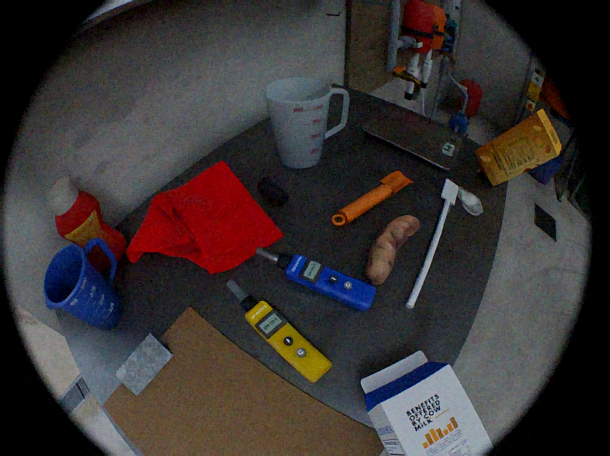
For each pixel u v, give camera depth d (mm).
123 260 399
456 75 2326
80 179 340
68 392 832
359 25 671
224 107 528
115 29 242
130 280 376
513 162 394
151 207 430
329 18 588
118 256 382
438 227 405
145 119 396
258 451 227
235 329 331
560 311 993
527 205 1560
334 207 452
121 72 304
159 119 421
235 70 490
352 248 402
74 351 287
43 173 268
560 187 1711
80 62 230
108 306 302
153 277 380
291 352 290
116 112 340
